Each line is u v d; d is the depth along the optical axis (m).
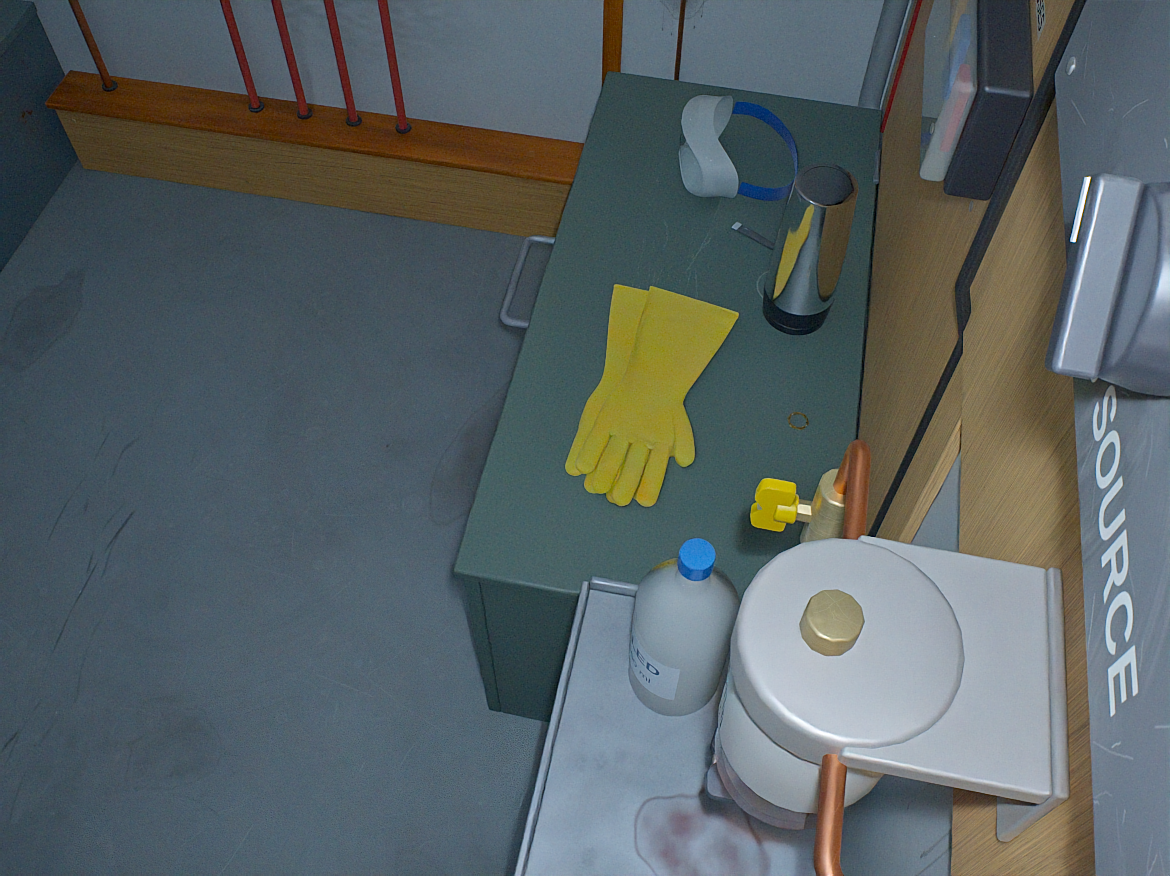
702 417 1.209
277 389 1.744
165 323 1.819
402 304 1.846
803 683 0.429
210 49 1.842
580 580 1.096
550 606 1.133
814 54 1.610
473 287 1.869
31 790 1.384
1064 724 0.420
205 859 1.340
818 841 0.407
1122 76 0.315
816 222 1.126
